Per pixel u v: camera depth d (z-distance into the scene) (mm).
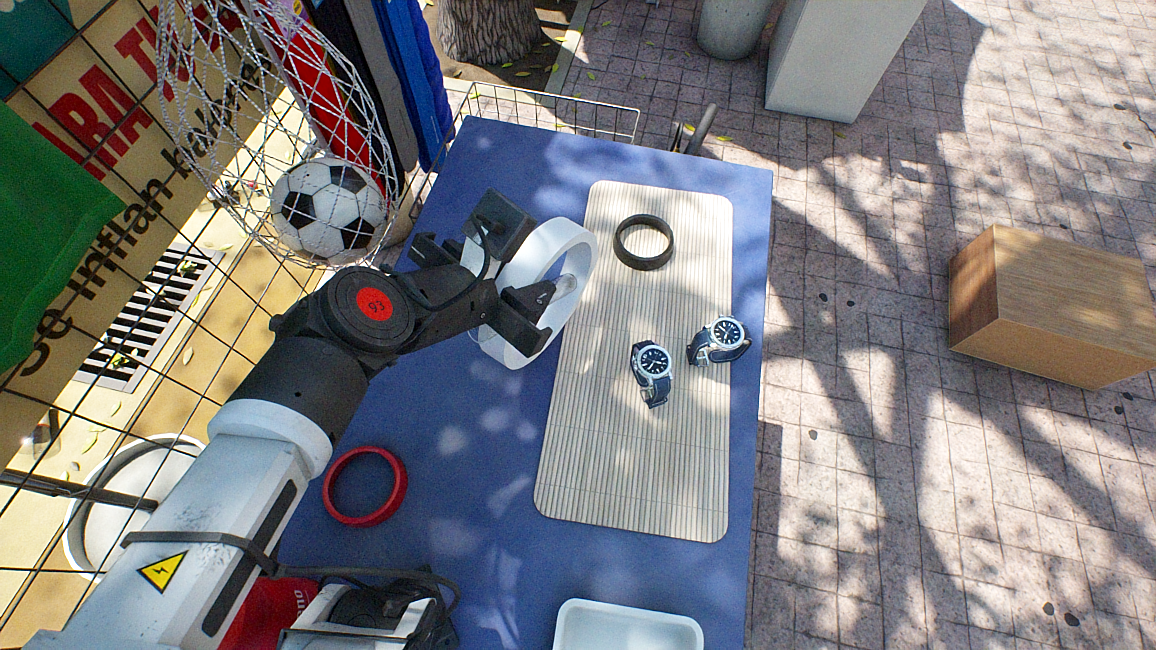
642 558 575
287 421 246
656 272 749
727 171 850
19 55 584
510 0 1969
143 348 1504
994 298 1447
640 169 846
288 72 820
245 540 214
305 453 253
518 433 637
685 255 765
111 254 732
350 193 851
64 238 492
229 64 861
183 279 1615
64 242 493
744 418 654
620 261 756
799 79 1925
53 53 605
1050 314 1412
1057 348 1432
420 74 1261
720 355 687
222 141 815
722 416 651
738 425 650
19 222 454
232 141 899
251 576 223
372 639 382
